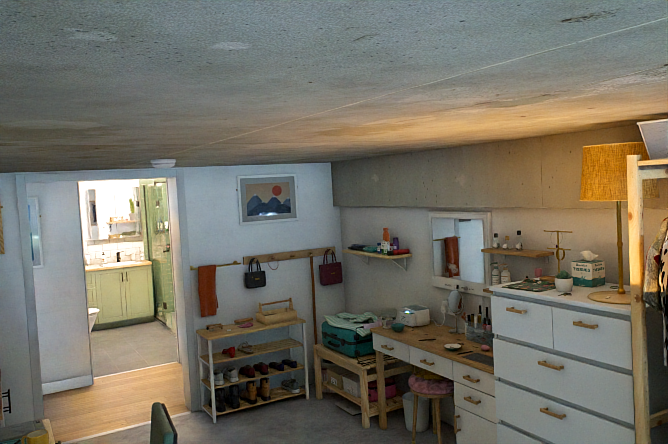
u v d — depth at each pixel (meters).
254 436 4.385
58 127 1.725
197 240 4.926
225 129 2.020
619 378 2.543
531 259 3.614
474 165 3.880
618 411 2.560
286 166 5.310
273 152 3.483
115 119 1.608
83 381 5.777
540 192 3.429
